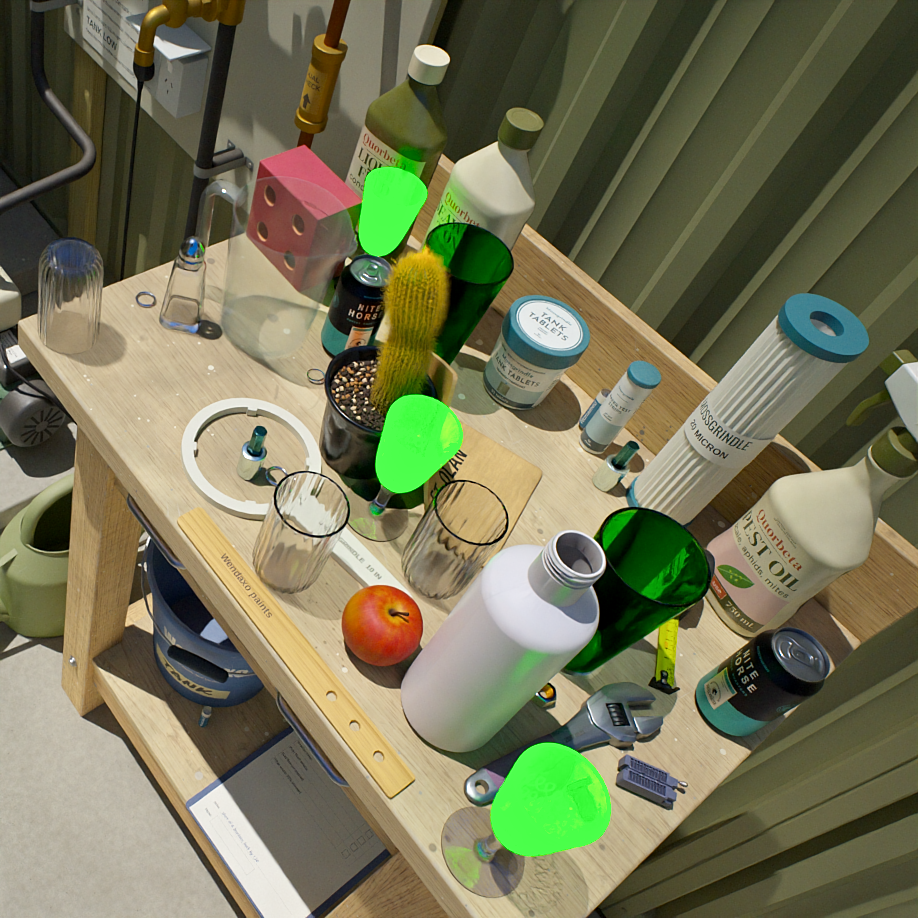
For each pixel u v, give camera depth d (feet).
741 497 3.037
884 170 2.779
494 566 2.110
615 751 2.575
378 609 2.494
